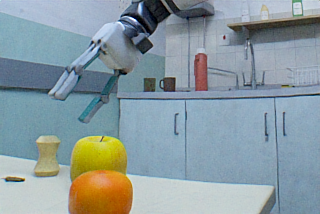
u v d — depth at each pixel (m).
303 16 2.097
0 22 1.213
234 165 1.568
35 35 1.380
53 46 1.476
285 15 2.339
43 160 0.425
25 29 1.330
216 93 1.701
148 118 1.796
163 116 1.770
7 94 1.198
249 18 2.299
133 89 2.079
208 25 2.516
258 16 2.405
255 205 0.316
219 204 0.323
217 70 2.388
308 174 1.443
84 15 1.722
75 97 1.568
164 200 0.337
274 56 2.280
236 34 2.420
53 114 1.412
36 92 1.339
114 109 1.857
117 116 1.873
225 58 2.395
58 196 0.334
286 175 1.474
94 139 0.401
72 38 1.609
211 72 2.398
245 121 1.618
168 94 1.788
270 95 1.606
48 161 0.427
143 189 0.379
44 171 0.416
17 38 1.284
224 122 1.651
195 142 1.668
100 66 1.795
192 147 1.665
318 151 1.461
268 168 1.511
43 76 1.370
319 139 1.476
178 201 0.334
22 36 1.310
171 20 2.640
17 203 0.300
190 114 1.723
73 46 1.609
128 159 1.762
